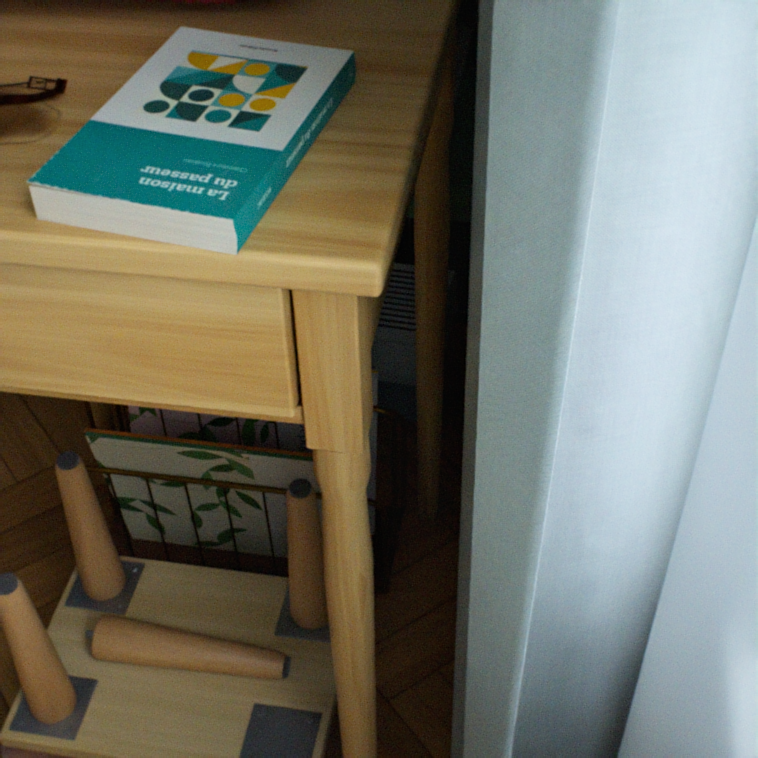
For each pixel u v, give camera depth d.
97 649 1.059
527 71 0.388
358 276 0.542
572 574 0.638
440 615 1.232
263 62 0.647
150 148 0.580
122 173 0.563
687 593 0.457
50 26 0.734
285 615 1.116
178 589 1.145
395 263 1.465
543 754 0.767
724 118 0.456
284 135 0.587
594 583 0.648
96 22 0.736
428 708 1.148
